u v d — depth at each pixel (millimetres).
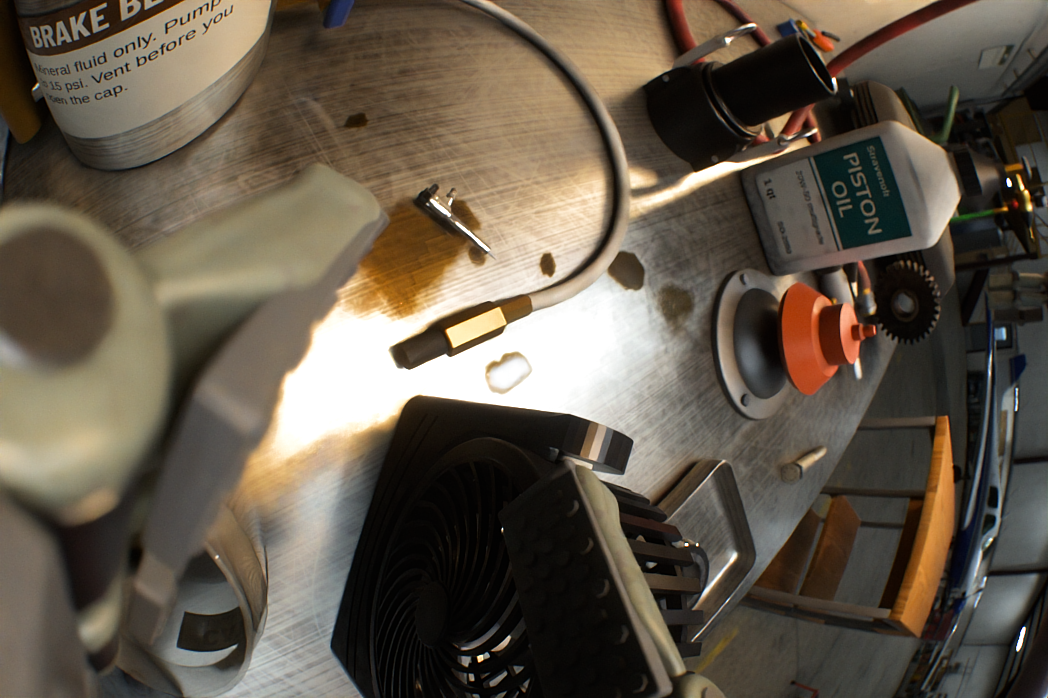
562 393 250
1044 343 7306
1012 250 7752
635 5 332
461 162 229
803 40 222
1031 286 280
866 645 3409
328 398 186
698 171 331
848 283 435
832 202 304
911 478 3925
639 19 330
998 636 8598
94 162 110
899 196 252
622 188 278
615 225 273
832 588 1443
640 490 275
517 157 247
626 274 281
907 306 732
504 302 224
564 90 271
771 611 1578
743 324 323
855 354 284
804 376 292
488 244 234
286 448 173
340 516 182
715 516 312
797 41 208
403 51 213
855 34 822
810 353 285
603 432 137
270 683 145
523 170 249
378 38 204
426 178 218
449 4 230
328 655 166
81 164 111
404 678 116
